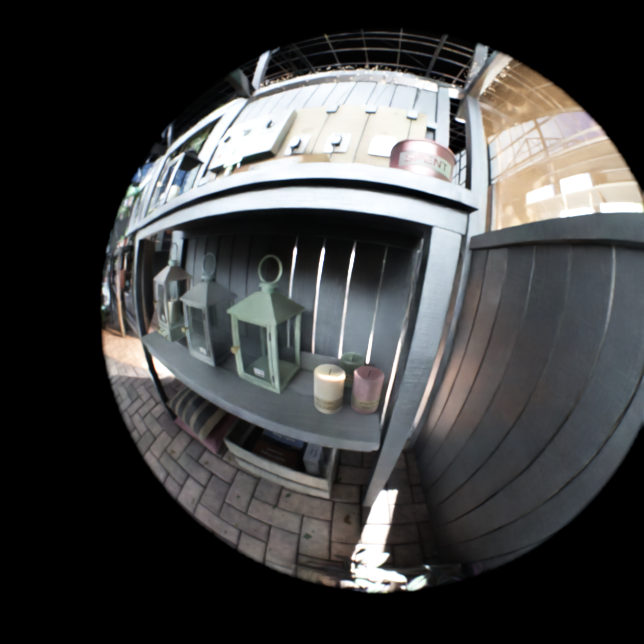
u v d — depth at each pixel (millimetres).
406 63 1159
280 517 248
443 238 236
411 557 153
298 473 369
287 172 192
